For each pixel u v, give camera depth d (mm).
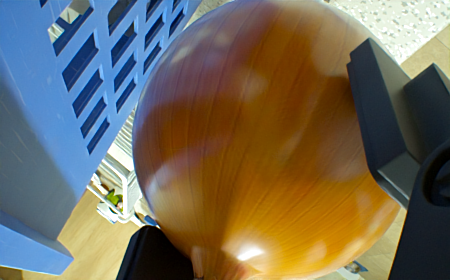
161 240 126
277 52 96
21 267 209
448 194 51
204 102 96
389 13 268
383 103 69
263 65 95
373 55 81
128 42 252
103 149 325
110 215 1451
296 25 100
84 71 207
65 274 1795
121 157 1347
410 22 263
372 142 65
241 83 94
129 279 112
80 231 1857
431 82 76
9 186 190
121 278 113
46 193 248
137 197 853
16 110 160
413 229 52
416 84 79
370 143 68
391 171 60
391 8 264
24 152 188
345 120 93
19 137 175
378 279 3462
